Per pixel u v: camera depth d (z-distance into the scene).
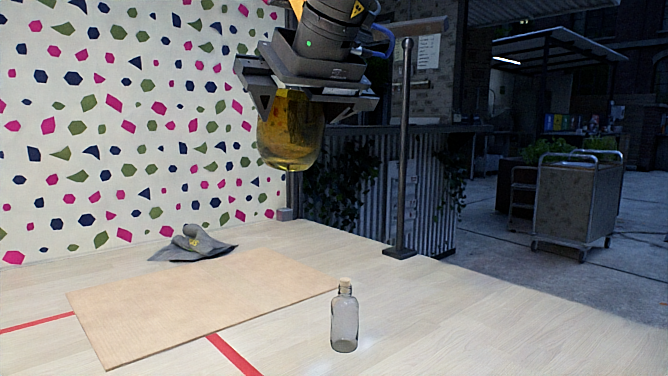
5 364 0.523
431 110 3.450
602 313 0.679
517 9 3.941
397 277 0.825
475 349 0.568
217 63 1.086
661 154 9.622
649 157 9.278
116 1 0.910
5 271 0.835
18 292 0.736
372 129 2.189
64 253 0.909
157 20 0.972
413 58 3.525
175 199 1.060
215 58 1.080
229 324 0.621
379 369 0.521
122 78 0.939
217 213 1.145
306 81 0.384
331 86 0.402
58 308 0.677
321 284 0.775
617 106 9.043
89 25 0.883
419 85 3.492
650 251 3.605
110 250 0.972
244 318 0.641
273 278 0.802
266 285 0.768
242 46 1.127
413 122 3.564
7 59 0.800
